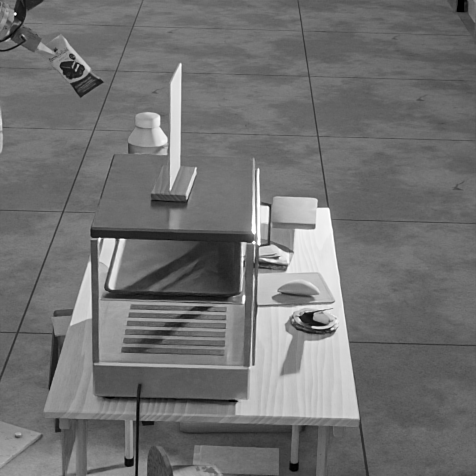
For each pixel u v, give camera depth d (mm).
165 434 4064
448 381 4433
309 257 3295
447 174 6407
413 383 4413
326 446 2647
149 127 3409
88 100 7430
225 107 7372
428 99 7630
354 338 4716
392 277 5231
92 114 7181
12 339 4639
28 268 5220
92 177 6234
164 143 3433
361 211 5907
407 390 4367
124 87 7699
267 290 3094
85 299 3030
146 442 4017
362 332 4763
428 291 5114
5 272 5177
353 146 6777
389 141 6871
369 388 4373
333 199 6041
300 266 3241
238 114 7253
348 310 4934
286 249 3311
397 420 4181
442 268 5328
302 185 6206
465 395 4345
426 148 6778
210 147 6701
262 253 3249
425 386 4396
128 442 3854
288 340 2862
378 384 4400
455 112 7398
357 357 4579
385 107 7455
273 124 7097
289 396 2630
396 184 6254
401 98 7635
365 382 4411
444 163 6562
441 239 5619
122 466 3888
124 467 3883
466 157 6659
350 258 5400
